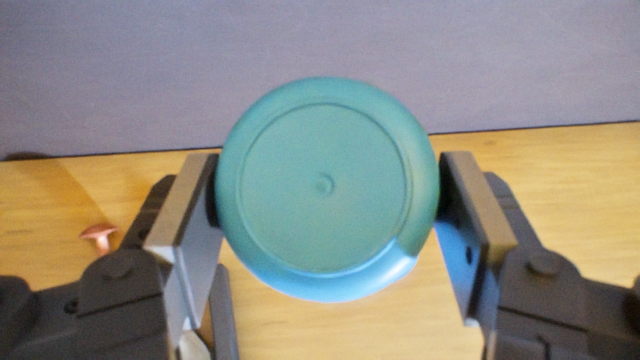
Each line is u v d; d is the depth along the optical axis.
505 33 0.378
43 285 0.479
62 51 0.364
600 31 0.384
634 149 0.525
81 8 0.324
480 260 0.088
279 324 0.463
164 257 0.088
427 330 0.460
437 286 0.475
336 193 0.101
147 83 0.410
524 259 0.081
